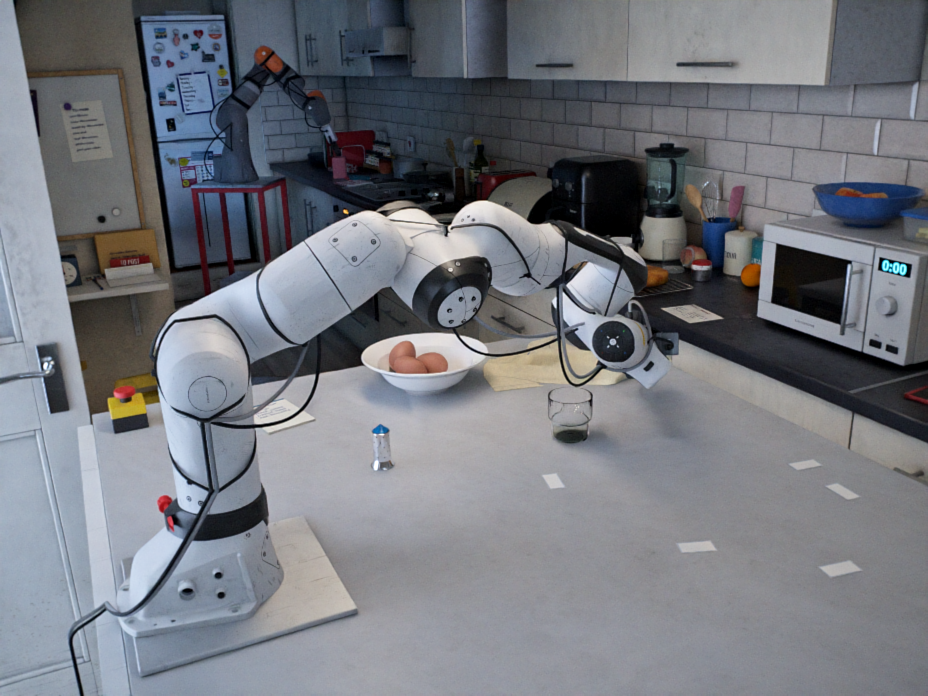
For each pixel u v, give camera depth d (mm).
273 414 1782
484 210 1193
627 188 3174
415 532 1334
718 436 1629
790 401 1973
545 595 1168
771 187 2698
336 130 6296
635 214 3237
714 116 2873
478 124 4435
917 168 2229
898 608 1116
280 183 5286
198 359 980
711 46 2370
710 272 2682
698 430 1657
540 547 1282
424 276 1121
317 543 1295
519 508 1394
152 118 5906
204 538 1109
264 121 6053
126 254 2974
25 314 1792
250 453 1120
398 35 4189
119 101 2871
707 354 2209
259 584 1151
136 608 1033
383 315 4490
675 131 3063
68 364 1858
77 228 2925
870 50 2085
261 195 5027
